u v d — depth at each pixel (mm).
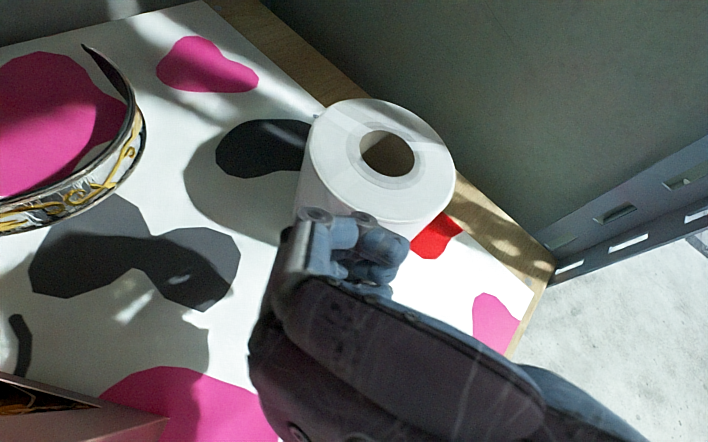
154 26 266
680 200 207
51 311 163
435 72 286
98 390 155
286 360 71
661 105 205
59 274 171
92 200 188
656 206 218
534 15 218
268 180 234
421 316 66
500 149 293
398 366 59
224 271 197
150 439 137
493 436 53
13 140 194
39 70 219
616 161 240
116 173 193
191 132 233
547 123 254
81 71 228
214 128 240
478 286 248
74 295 169
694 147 187
